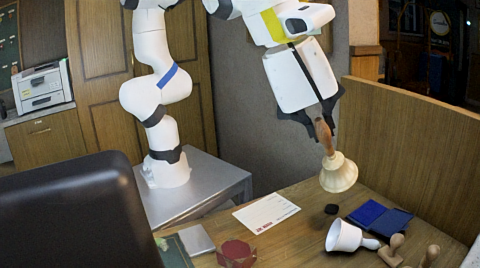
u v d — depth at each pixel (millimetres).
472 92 3749
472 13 3281
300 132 1060
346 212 651
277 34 356
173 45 1557
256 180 1513
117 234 64
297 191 760
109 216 61
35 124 1241
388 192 670
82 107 1383
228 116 1669
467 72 3644
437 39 3487
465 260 102
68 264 58
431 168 533
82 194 57
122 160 69
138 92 782
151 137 872
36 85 1207
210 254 549
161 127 857
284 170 1226
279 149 1227
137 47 772
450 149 478
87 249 60
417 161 570
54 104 1312
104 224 61
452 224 479
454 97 3453
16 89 1136
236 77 1456
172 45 1554
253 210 691
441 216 511
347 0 696
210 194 887
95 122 1450
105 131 1497
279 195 746
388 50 3064
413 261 452
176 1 734
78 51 1277
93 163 65
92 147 1478
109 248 63
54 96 1290
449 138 477
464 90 3725
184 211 802
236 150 1673
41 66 1428
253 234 607
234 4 387
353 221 603
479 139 403
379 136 672
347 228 501
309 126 461
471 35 3463
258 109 1319
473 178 424
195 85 1702
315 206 689
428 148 535
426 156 543
